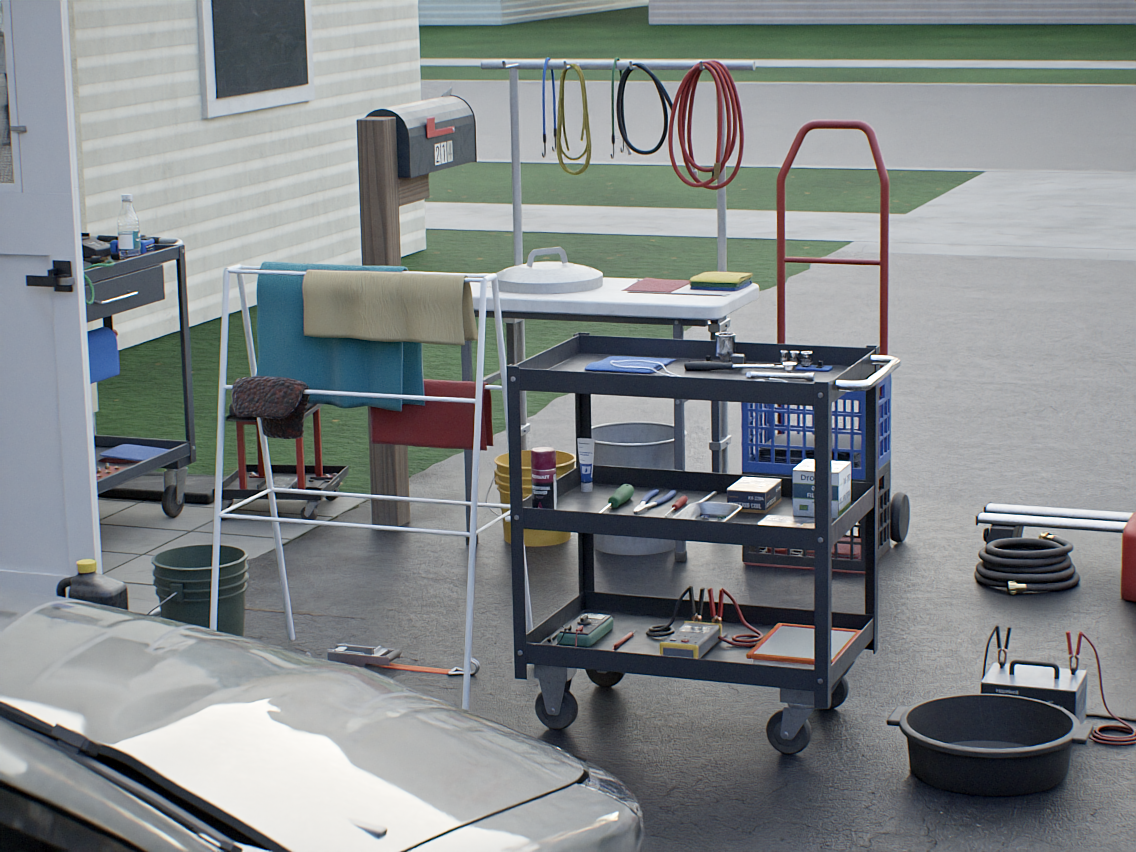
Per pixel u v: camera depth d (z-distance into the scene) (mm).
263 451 5983
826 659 5159
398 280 5589
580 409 5722
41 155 6083
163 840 2032
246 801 2586
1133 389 9129
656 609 5753
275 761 2754
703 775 5175
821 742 5363
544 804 2953
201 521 7436
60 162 6068
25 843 1877
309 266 5736
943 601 6421
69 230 6098
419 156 7220
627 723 5515
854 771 5179
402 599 6547
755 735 5418
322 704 3081
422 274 5575
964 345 10101
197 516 7499
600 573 6762
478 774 2978
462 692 5758
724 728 5468
